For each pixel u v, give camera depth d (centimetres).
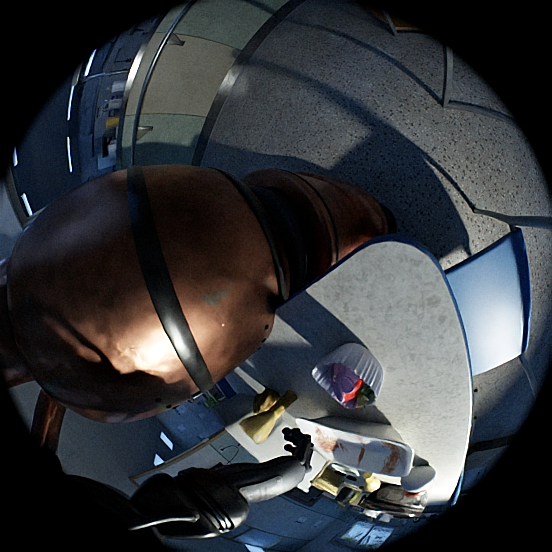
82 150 175.0
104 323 7.4
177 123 81.1
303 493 117.6
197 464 119.5
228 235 15.6
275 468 7.8
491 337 13.5
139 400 9.0
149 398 9.8
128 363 8.3
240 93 73.5
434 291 8.2
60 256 5.1
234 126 91.0
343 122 49.5
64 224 5.6
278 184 31.0
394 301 10.8
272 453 28.0
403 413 11.5
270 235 20.0
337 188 42.5
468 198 27.4
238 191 19.7
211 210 15.2
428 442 8.2
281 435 32.6
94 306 7.0
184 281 12.0
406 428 11.2
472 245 31.8
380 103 33.7
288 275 23.6
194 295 12.5
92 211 7.7
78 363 5.2
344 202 37.3
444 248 41.9
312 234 30.0
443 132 22.6
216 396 511.1
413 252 8.8
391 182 49.1
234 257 15.7
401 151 40.2
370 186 56.0
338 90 40.8
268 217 22.0
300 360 21.4
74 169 177.7
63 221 5.6
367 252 11.3
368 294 12.2
